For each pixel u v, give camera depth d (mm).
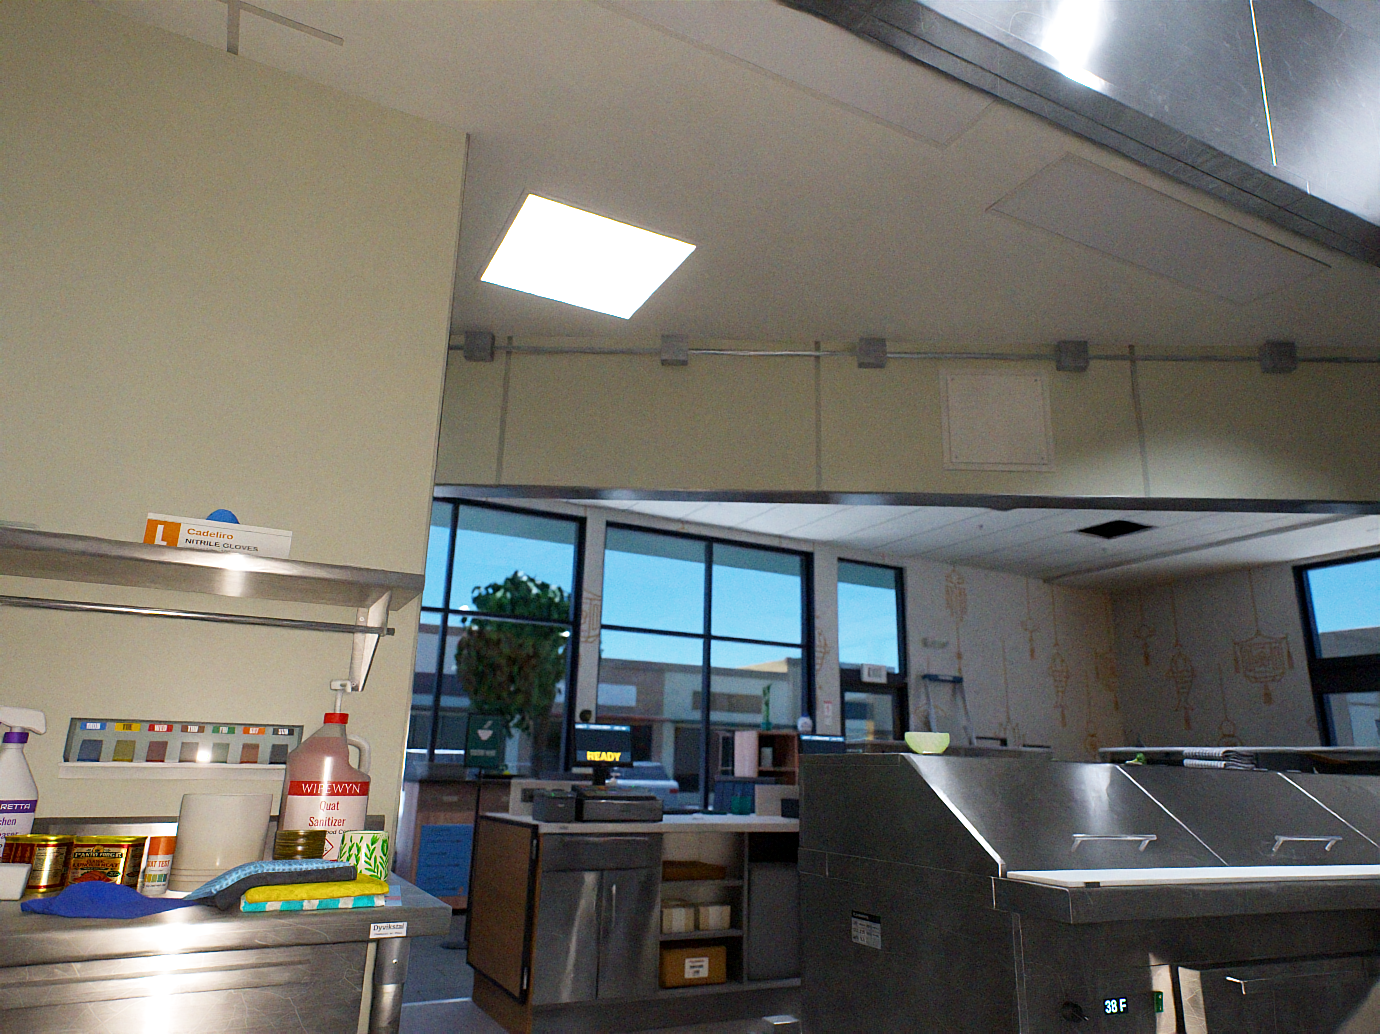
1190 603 11230
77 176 2018
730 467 3474
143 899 1396
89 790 1780
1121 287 3176
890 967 2103
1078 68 1342
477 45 2188
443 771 7303
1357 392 3521
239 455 2037
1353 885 2096
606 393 3563
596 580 8887
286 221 2205
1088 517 8986
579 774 7312
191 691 1893
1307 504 3427
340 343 2197
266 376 2101
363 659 2044
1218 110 1589
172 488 1961
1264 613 10432
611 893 4062
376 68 2270
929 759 2195
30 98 2012
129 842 1491
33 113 2008
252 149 2207
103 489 1903
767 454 3486
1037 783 2258
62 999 1151
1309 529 9025
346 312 2221
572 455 3496
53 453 1878
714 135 2467
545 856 3966
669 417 3532
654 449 3498
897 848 2137
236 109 2212
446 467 3489
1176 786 2492
